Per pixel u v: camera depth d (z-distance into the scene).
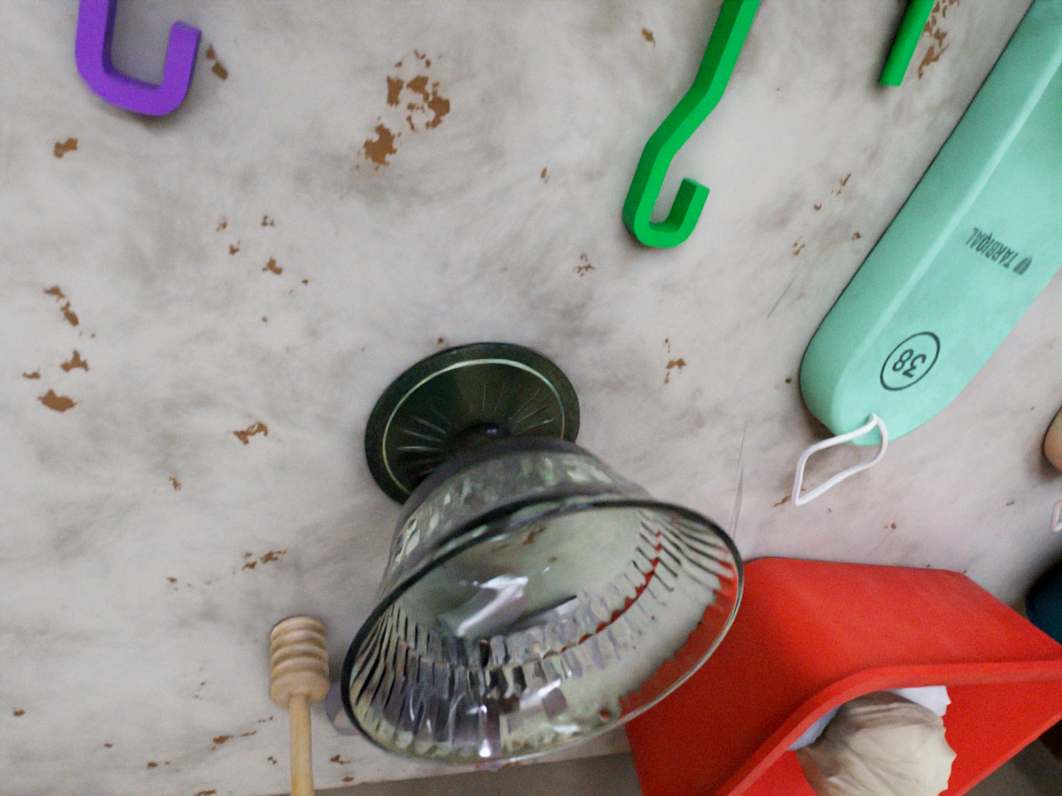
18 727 0.229
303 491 0.204
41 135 0.132
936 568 0.358
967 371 0.231
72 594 0.202
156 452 0.182
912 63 0.178
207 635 0.229
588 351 0.204
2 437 0.167
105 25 0.119
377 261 0.168
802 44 0.166
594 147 0.167
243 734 0.268
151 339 0.163
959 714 0.363
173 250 0.152
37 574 0.194
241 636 0.234
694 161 0.177
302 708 0.214
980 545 0.357
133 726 0.246
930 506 0.318
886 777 0.286
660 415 0.229
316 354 0.178
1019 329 0.258
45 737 0.236
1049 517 0.362
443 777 0.382
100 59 0.121
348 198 0.157
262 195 0.151
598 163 0.169
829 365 0.219
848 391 0.218
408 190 0.160
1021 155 0.187
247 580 0.219
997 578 0.389
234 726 0.263
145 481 0.186
